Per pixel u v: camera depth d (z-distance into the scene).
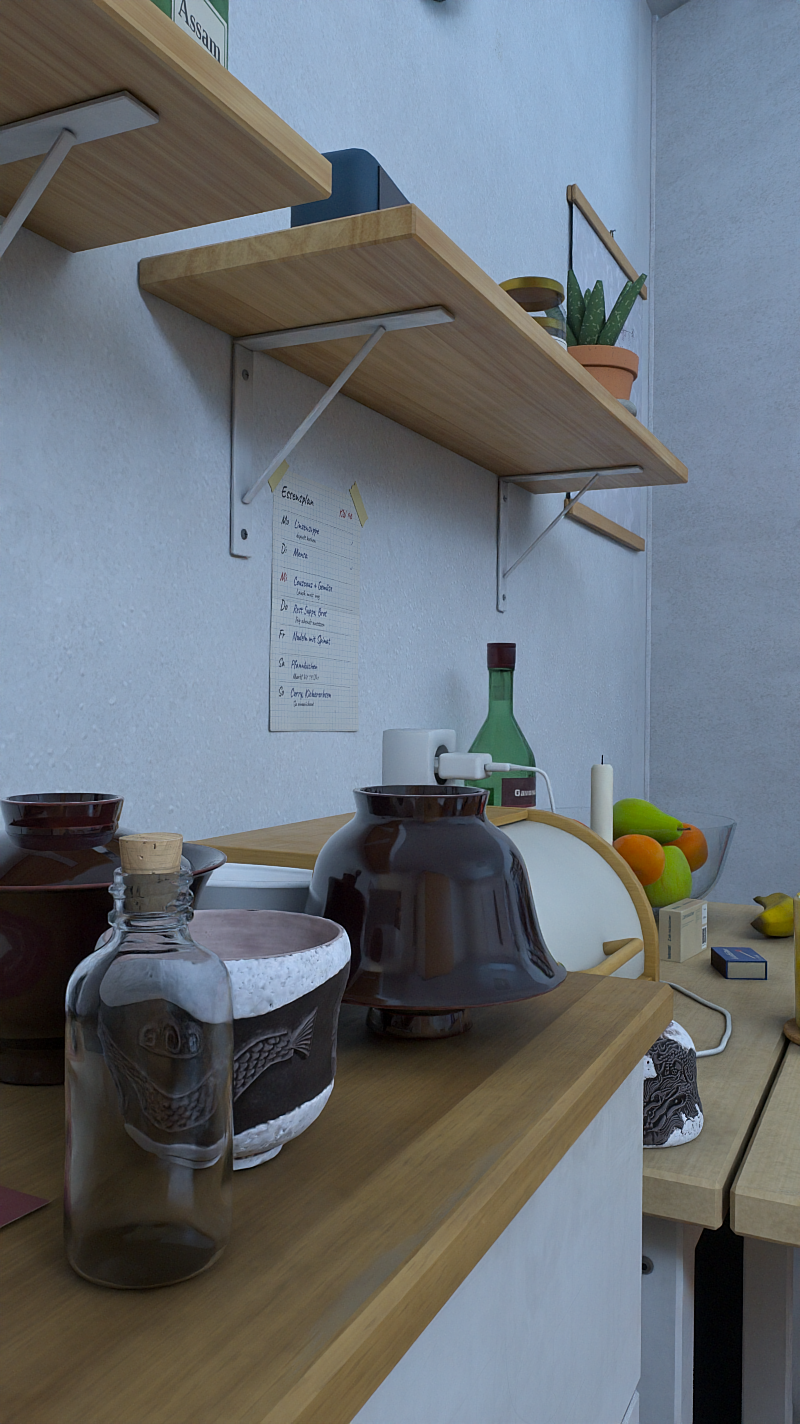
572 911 0.803
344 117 0.971
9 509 0.622
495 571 1.319
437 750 1.078
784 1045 0.806
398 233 0.637
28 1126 0.346
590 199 1.669
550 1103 0.370
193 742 0.780
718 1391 1.324
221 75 0.494
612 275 1.757
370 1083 0.387
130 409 0.715
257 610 0.853
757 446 1.846
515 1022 0.462
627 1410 0.508
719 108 1.909
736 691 1.876
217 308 0.755
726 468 1.894
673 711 1.979
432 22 1.138
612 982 0.528
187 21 0.545
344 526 0.977
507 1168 0.323
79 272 0.671
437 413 1.030
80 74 0.471
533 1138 0.344
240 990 0.292
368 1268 0.262
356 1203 0.296
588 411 1.018
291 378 0.895
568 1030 0.451
